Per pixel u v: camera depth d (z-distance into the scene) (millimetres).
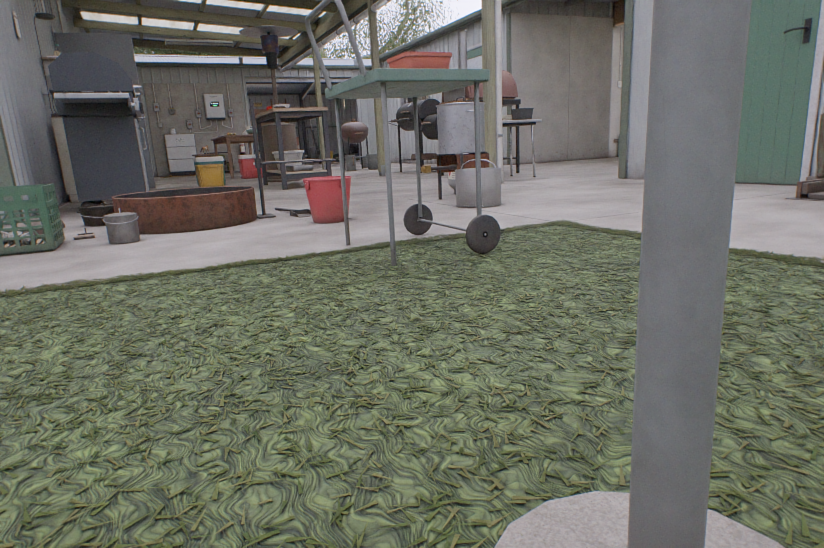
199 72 12318
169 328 1374
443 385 968
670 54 374
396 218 3236
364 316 1388
